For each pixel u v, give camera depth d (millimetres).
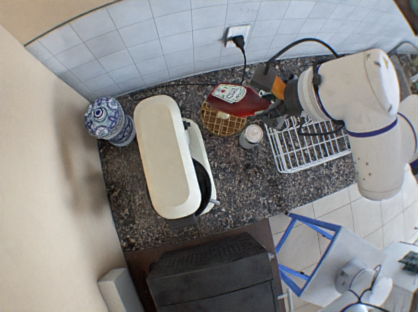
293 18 642
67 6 381
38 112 495
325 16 633
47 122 538
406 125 272
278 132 877
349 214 1734
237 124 890
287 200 864
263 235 846
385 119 251
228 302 533
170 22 568
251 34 716
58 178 544
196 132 861
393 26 664
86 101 859
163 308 530
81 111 793
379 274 662
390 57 963
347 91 274
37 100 495
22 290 264
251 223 854
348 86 270
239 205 862
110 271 657
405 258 1189
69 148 648
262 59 925
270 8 579
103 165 881
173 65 815
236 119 887
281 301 805
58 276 399
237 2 536
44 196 457
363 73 240
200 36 673
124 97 918
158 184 545
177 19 562
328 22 673
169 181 546
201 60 830
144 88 922
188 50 739
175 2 491
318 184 871
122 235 846
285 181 873
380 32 736
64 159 602
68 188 586
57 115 602
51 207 474
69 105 696
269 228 850
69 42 497
